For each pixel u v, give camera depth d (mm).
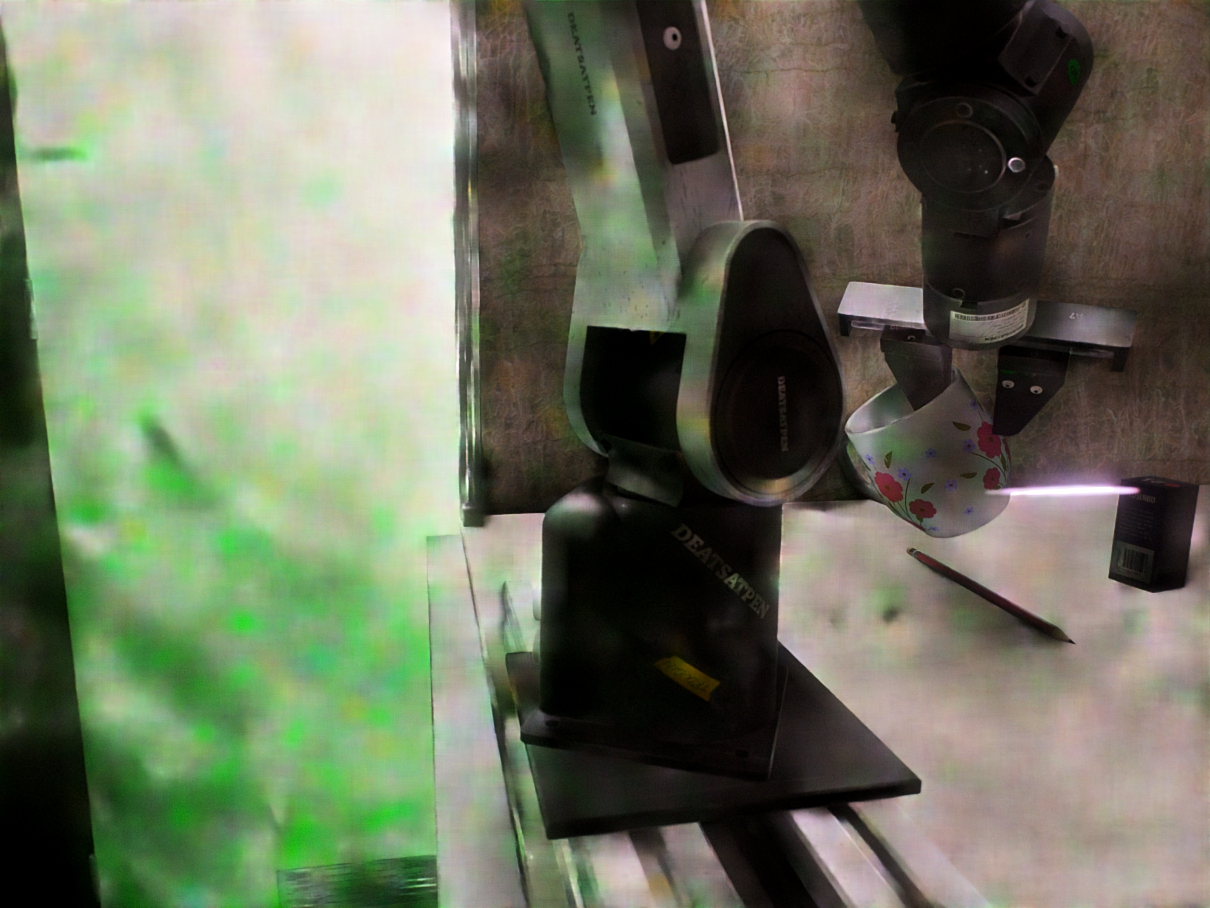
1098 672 480
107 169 1018
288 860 1227
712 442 262
